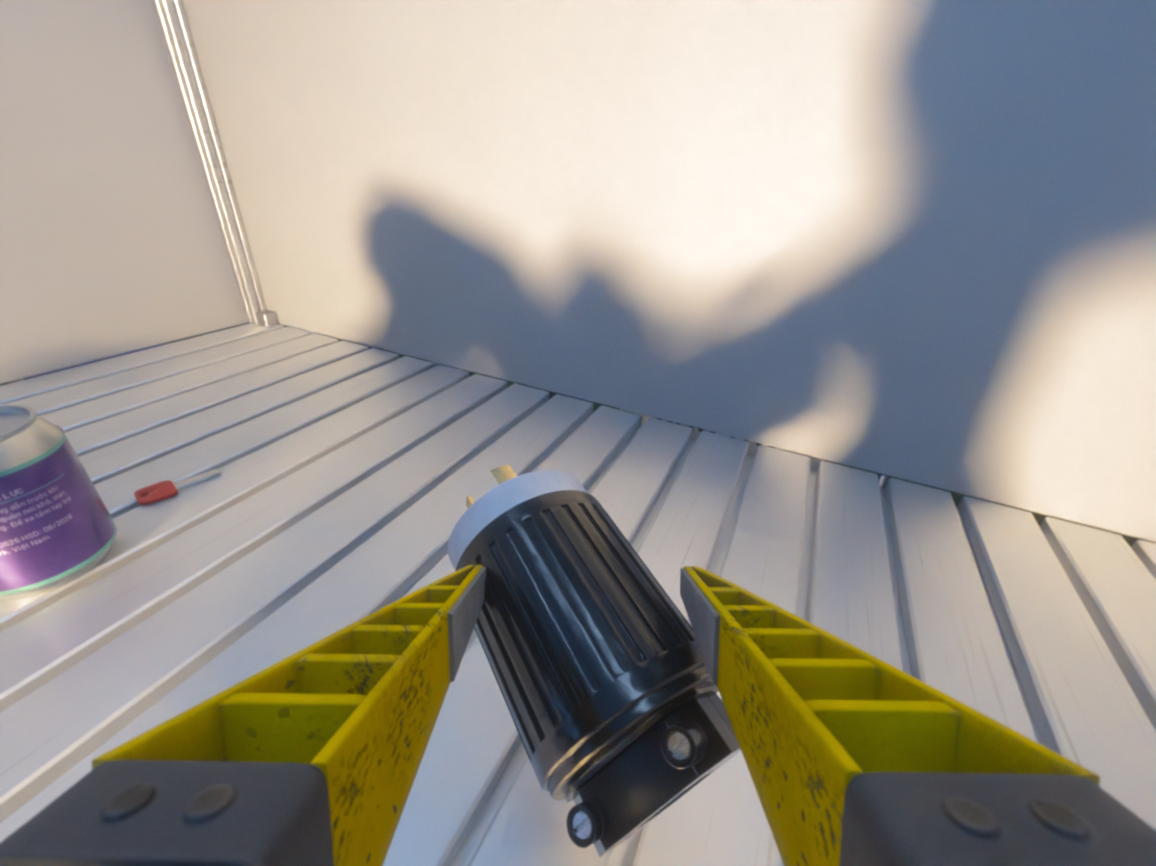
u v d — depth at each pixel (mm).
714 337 425
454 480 377
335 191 539
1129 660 264
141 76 518
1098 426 335
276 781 55
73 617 254
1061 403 339
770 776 79
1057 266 309
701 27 335
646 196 399
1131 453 334
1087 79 271
